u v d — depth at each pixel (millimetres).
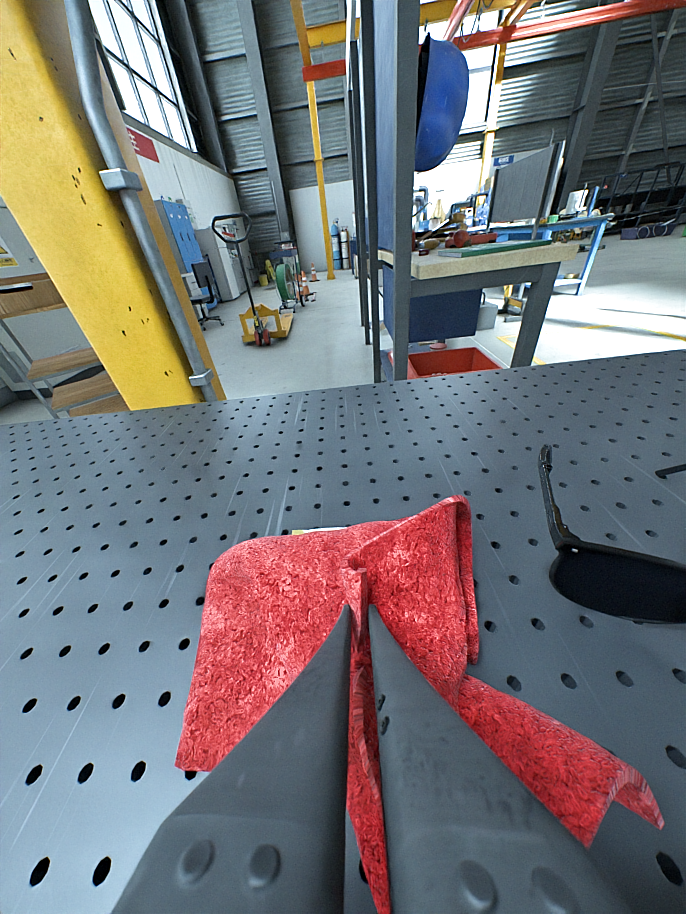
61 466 348
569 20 5448
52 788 129
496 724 119
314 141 6740
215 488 282
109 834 117
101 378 2327
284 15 7604
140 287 468
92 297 476
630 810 107
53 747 140
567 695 134
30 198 404
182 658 165
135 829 117
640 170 8151
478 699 127
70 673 165
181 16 7424
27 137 369
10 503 301
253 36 7339
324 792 51
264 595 148
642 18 7529
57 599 204
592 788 97
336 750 61
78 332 3111
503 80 8178
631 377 360
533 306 957
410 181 784
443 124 804
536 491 232
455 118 805
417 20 632
